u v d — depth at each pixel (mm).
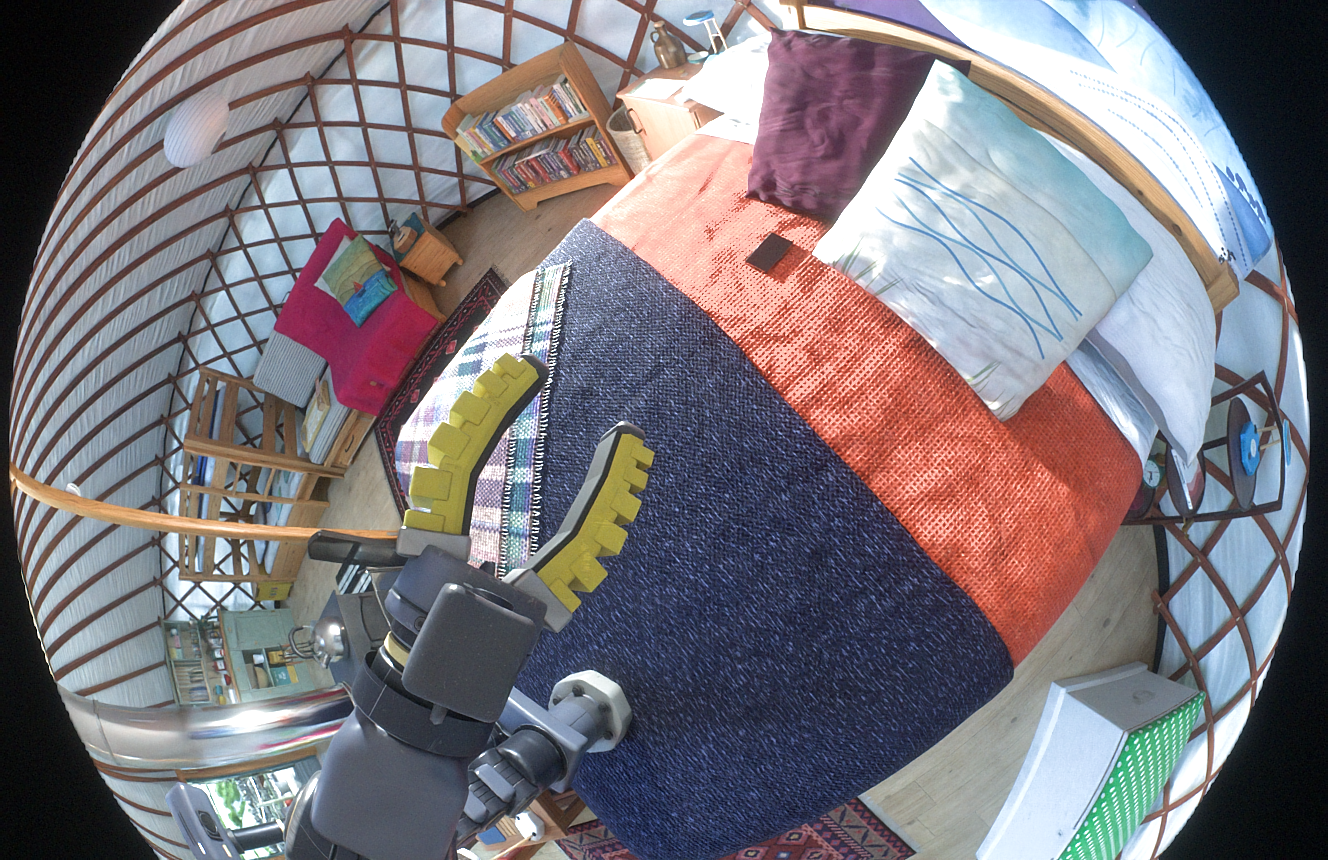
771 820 442
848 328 583
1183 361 188
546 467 741
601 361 743
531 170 1645
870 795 805
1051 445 418
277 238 1588
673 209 777
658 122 1016
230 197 1069
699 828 476
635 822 517
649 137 1151
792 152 540
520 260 1863
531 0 807
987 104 251
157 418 1278
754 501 582
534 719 449
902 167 376
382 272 1611
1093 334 348
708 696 539
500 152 1474
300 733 590
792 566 540
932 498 495
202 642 1462
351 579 1974
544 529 715
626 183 1693
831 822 815
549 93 1164
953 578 451
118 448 729
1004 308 367
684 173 788
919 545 471
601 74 1233
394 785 54
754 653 531
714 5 745
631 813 526
